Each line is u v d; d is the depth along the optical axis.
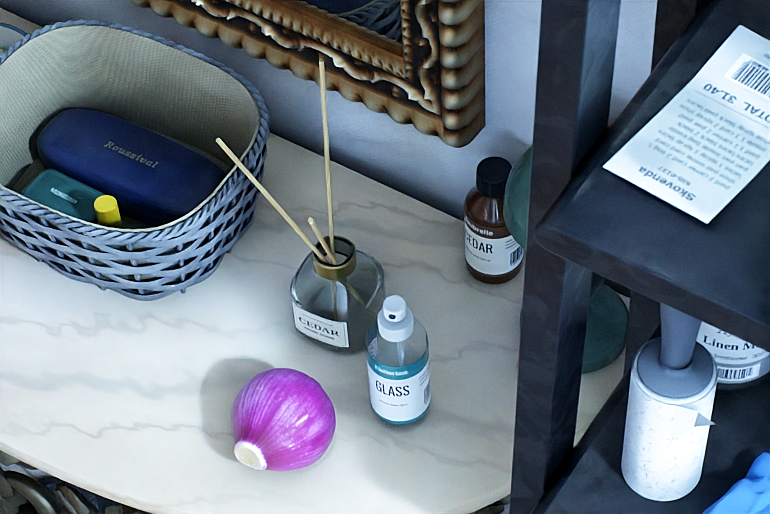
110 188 1.422
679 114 0.921
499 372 1.359
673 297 0.869
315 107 1.472
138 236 1.320
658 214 0.886
